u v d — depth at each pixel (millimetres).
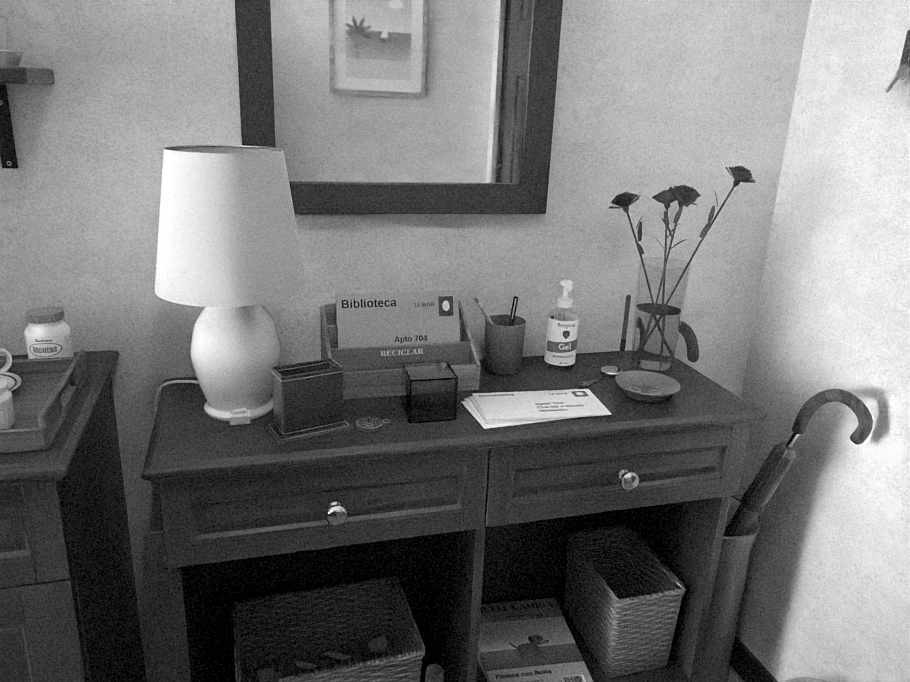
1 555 927
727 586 1598
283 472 1083
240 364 1120
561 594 1752
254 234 1041
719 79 1451
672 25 1388
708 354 1660
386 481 1139
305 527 1125
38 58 1119
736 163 1523
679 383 1405
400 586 1522
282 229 1078
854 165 1372
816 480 1505
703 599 1452
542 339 1525
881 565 1358
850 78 1371
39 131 1150
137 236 1239
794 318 1542
